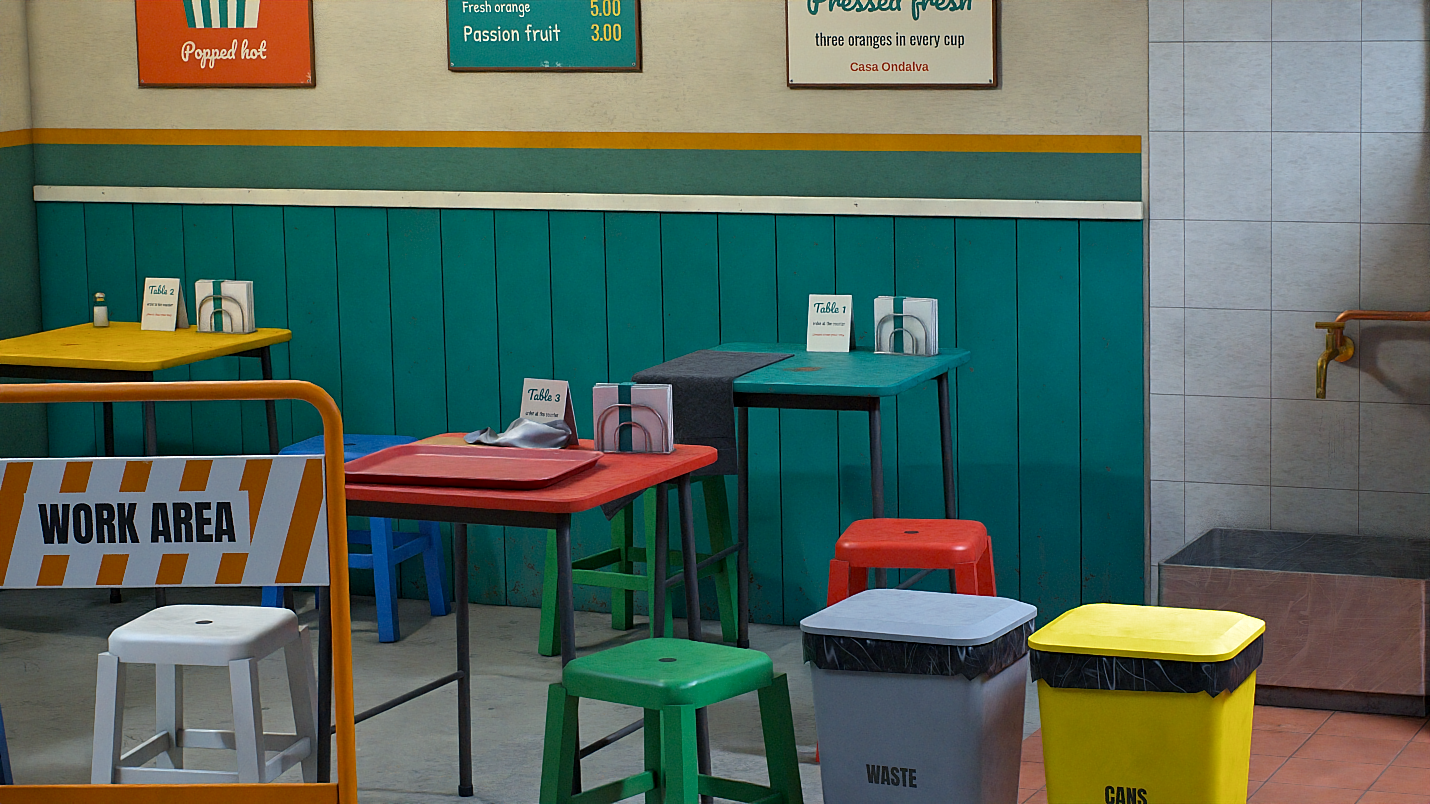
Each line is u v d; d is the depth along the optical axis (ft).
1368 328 24.204
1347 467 24.413
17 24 28.339
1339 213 24.169
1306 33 24.078
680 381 23.467
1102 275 24.924
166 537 18.182
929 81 25.248
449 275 27.136
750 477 26.317
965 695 17.885
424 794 21.579
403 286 27.321
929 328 24.316
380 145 27.259
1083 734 17.661
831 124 25.660
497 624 26.671
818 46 25.567
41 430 28.878
